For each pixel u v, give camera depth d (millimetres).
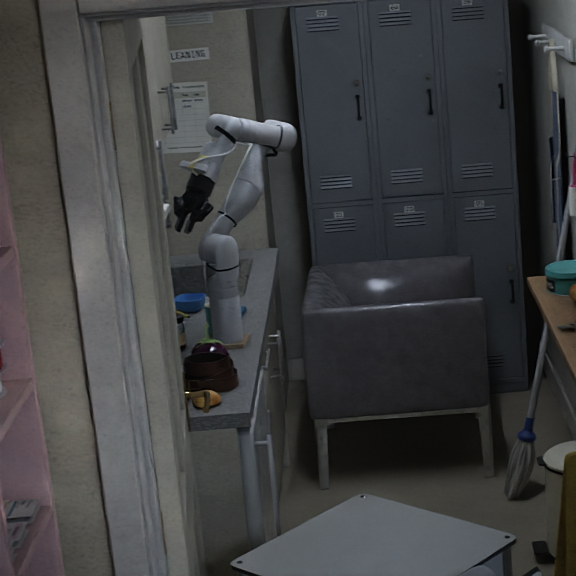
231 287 4368
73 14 2408
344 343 5432
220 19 6002
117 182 2560
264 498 4075
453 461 5779
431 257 6050
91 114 2459
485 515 5260
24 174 2489
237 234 6234
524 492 5432
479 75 6136
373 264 6027
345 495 5533
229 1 2412
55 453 2619
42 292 2542
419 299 5958
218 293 4362
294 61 6096
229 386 4013
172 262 5527
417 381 5472
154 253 3102
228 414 3837
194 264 5460
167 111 5227
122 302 2582
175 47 6025
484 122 6188
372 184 6239
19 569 2343
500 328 6422
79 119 2452
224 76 6062
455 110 6170
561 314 4449
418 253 6323
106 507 2632
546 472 4788
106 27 2554
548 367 6563
